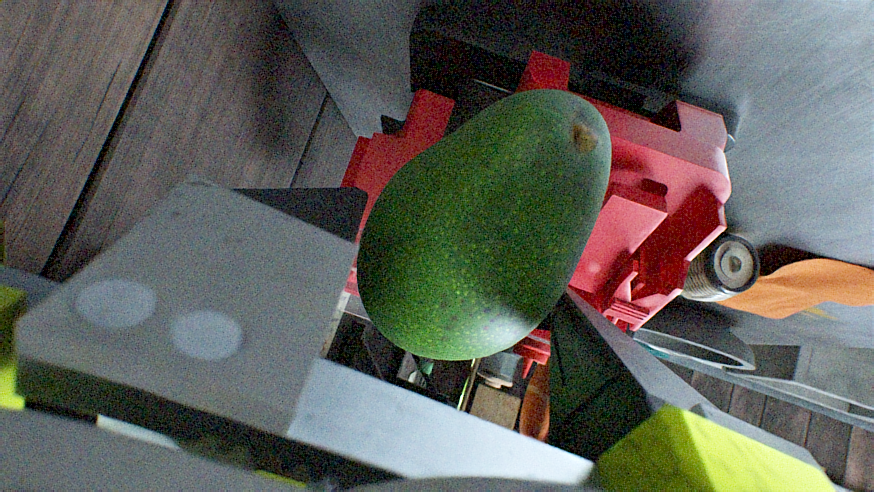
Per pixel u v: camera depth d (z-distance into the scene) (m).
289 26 0.347
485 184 0.095
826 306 0.551
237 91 0.325
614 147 0.202
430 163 0.108
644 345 1.193
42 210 0.224
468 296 0.106
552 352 0.125
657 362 0.113
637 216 0.202
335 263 0.060
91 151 0.236
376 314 0.126
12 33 0.196
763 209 0.371
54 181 0.224
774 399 2.296
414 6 0.275
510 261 0.101
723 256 0.412
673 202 0.215
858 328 0.595
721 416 0.078
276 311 0.050
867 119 0.247
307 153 0.445
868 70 0.219
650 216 0.200
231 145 0.337
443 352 0.121
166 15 0.257
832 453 2.242
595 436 0.097
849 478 2.223
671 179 0.207
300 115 0.413
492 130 0.096
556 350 0.124
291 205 0.089
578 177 0.095
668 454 0.052
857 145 0.267
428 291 0.108
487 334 0.114
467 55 0.277
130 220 0.273
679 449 0.051
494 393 2.342
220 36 0.295
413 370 1.771
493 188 0.095
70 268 0.247
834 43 0.209
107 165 0.248
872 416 2.118
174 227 0.052
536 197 0.094
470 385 2.378
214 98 0.306
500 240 0.099
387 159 0.308
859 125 0.252
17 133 0.206
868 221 0.341
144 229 0.050
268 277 0.053
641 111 0.273
